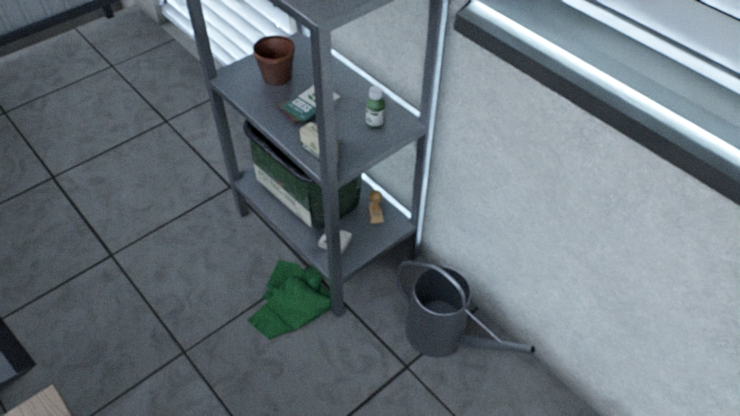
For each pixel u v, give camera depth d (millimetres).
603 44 1032
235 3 1957
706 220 984
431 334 1520
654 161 1002
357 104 1436
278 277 1747
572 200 1195
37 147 2074
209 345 1616
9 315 1670
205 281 1742
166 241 1829
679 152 906
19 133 2118
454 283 1432
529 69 1046
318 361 1591
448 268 1536
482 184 1391
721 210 954
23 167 2015
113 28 2507
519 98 1163
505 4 1110
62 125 2142
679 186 990
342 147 1346
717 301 1050
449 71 1278
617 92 971
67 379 1554
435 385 1552
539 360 1592
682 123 924
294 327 1648
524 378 1566
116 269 1765
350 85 1479
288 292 1693
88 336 1630
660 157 989
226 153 1676
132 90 2264
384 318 1672
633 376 1329
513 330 1615
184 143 2093
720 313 1059
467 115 1307
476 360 1596
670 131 919
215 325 1654
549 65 1019
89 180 1981
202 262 1783
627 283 1196
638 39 928
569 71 1007
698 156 889
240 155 2058
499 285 1554
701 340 1124
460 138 1366
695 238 1018
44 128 2132
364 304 1699
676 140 908
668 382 1253
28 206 1911
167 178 1990
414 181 1550
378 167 1722
